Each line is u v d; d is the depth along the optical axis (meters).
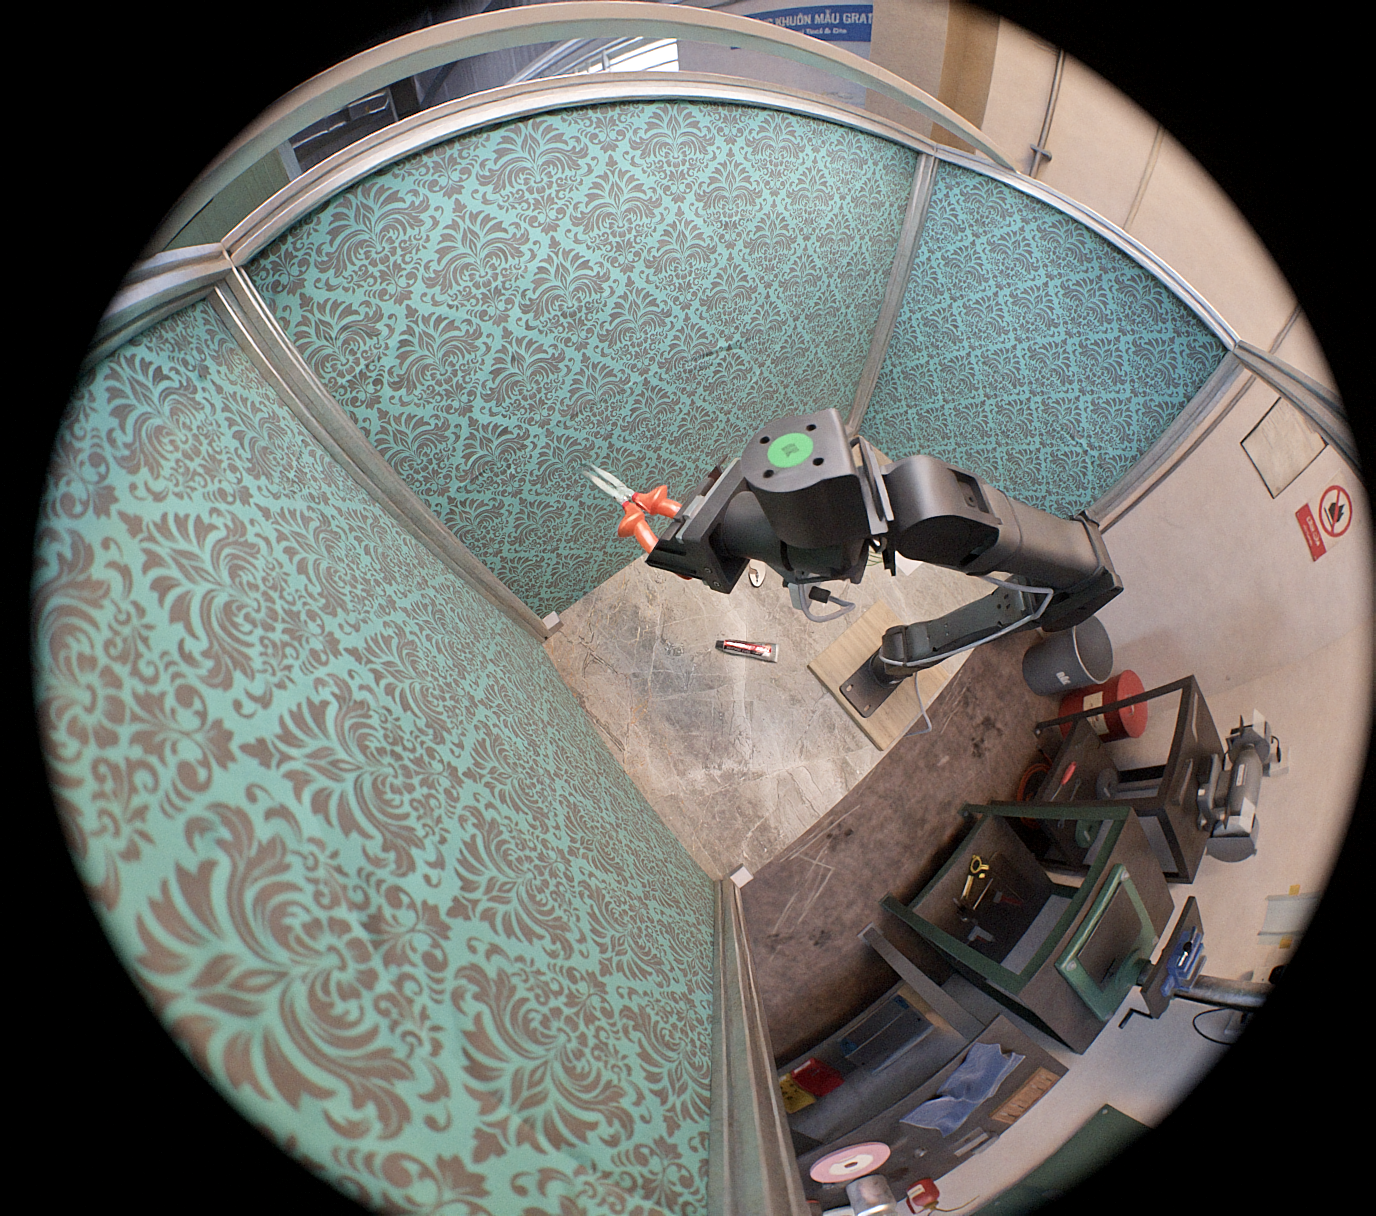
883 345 0.615
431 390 0.260
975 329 0.442
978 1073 0.246
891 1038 0.645
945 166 0.215
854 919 1.060
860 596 0.718
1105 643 1.035
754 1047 0.134
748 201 0.259
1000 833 0.961
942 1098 0.231
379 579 0.222
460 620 0.354
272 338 0.094
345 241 0.092
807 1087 0.615
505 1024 0.075
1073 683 1.073
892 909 0.984
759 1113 0.074
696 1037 0.148
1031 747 1.240
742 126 0.159
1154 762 0.756
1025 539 0.210
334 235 0.080
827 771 0.602
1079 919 0.371
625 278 0.290
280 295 0.081
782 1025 0.894
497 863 0.159
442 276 0.179
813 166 0.229
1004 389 0.479
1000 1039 0.287
